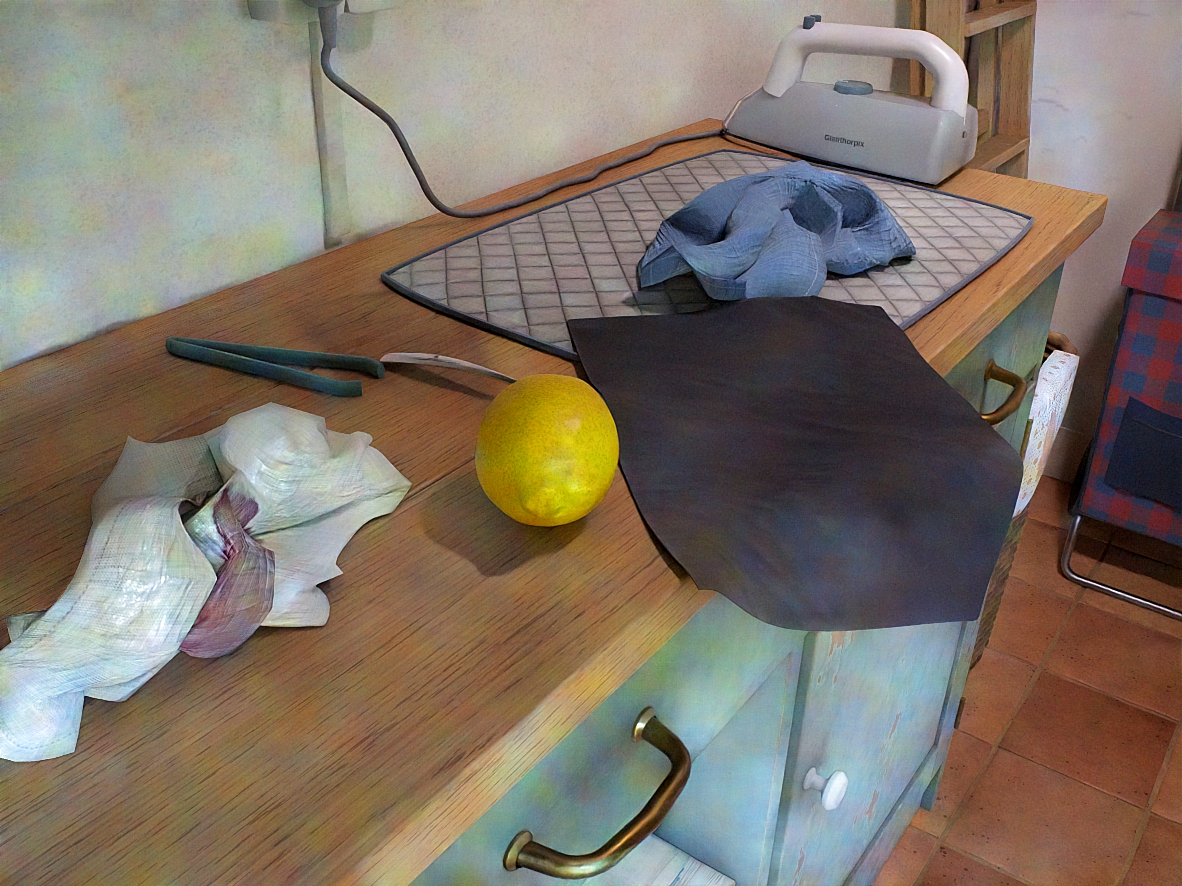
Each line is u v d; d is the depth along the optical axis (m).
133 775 0.436
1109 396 1.912
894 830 1.368
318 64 0.896
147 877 0.395
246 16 0.838
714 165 1.181
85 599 0.445
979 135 2.098
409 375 0.749
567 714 0.499
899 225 0.925
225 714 0.468
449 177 1.077
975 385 1.018
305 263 0.924
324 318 0.827
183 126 0.823
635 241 0.966
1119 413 1.910
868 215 0.928
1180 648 1.901
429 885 0.491
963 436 0.690
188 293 0.872
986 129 2.075
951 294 0.891
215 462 0.579
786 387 0.730
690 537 0.585
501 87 1.098
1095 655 1.883
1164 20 1.950
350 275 0.903
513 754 0.469
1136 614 1.982
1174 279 1.760
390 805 0.428
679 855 0.973
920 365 0.778
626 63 1.256
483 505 0.613
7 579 0.543
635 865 0.961
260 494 0.560
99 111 0.765
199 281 0.877
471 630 0.521
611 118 1.265
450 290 0.862
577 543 0.584
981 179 1.193
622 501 0.620
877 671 1.071
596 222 1.008
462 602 0.539
